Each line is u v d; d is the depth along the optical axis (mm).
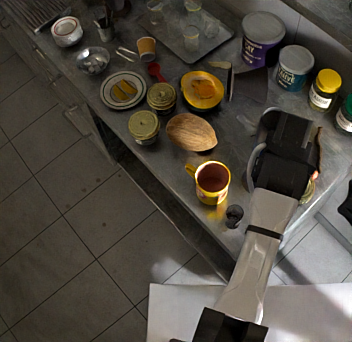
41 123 2268
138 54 1303
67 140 2206
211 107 1137
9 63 2498
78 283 1865
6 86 2413
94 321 1782
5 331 1769
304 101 1187
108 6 1397
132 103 1202
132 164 1915
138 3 1414
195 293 948
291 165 557
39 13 1395
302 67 1112
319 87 1084
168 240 1932
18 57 2513
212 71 1254
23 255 1938
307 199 983
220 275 1669
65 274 1887
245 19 1161
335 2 752
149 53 1242
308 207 1045
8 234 1990
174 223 1779
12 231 1996
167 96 1140
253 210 542
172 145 1150
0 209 2053
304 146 619
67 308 1814
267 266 509
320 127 1125
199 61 1274
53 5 1445
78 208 2030
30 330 1770
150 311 936
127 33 1349
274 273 1828
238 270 511
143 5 1407
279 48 1202
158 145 1153
